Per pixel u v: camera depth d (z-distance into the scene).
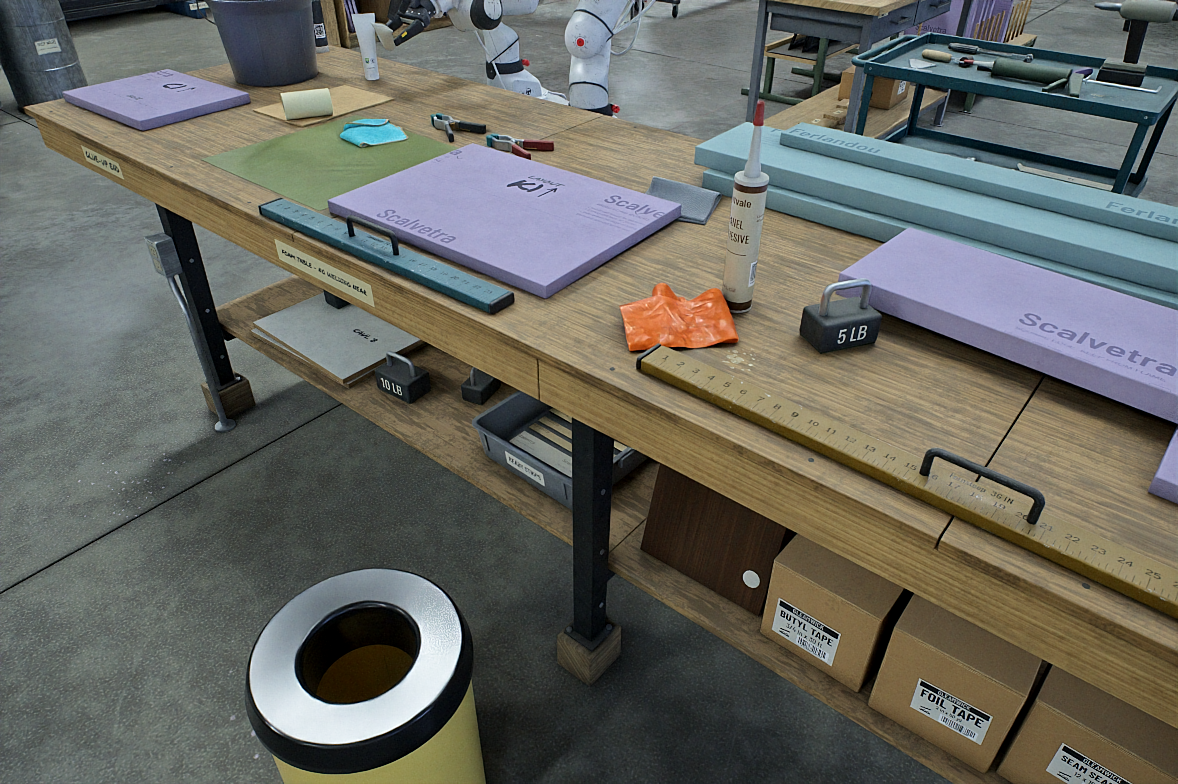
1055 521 0.878
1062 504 0.927
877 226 1.480
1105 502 0.930
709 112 5.063
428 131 1.984
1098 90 2.563
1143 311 1.158
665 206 1.538
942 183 1.513
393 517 2.167
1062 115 5.041
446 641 1.287
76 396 2.605
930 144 3.183
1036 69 2.591
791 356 1.175
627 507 1.789
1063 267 1.324
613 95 5.355
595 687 1.751
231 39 2.223
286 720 1.174
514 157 1.749
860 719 1.377
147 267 3.335
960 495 0.911
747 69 5.901
